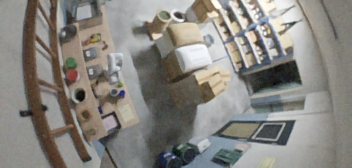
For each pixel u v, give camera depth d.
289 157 1.197
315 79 2.128
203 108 3.241
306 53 2.192
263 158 1.506
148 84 2.717
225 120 3.526
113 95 1.561
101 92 1.504
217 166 1.866
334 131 0.922
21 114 0.249
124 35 2.653
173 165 2.107
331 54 0.586
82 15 1.382
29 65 0.327
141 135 2.449
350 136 0.266
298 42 2.298
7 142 0.151
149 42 2.901
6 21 0.193
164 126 2.701
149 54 2.849
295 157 1.122
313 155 0.922
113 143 2.172
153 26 2.727
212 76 2.131
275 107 3.451
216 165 1.904
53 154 0.326
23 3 0.286
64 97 0.669
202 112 3.205
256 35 3.135
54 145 0.339
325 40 0.673
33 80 0.333
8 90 0.208
